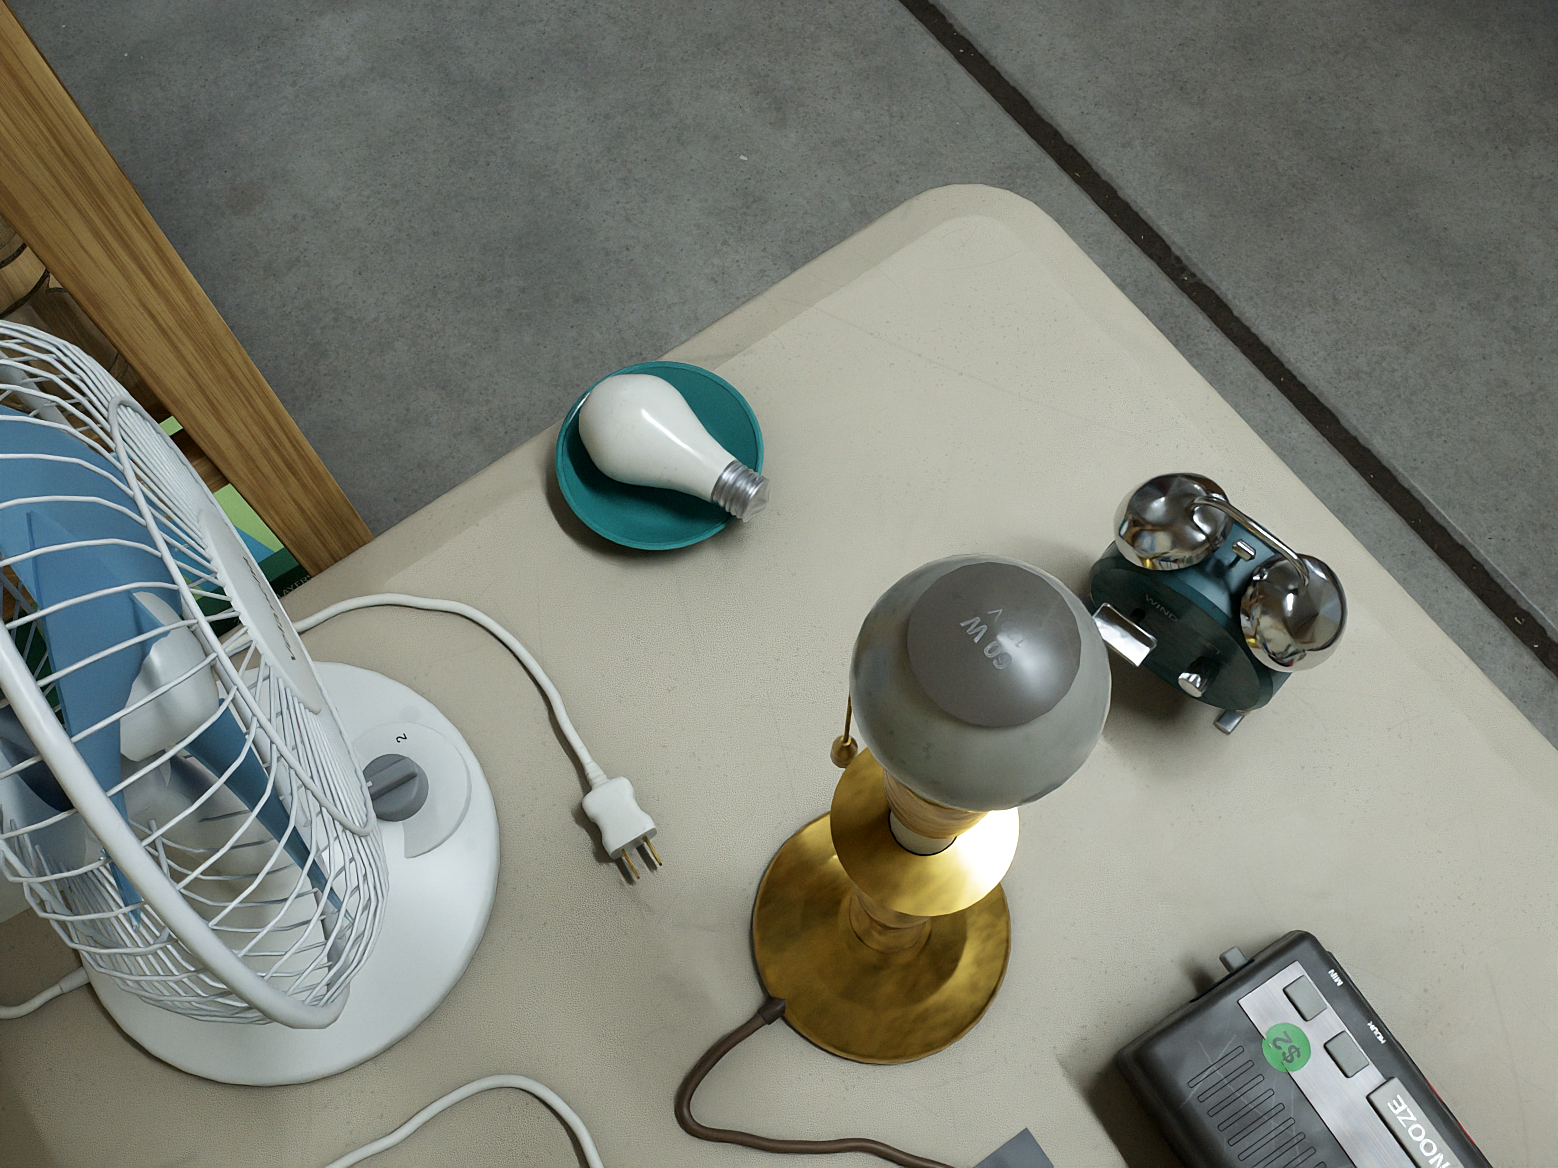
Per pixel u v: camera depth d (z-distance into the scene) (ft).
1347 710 2.511
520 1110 2.298
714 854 2.436
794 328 2.786
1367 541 5.235
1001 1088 2.302
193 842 1.986
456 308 5.613
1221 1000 2.150
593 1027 2.341
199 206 5.790
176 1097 2.311
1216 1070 2.114
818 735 2.506
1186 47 6.009
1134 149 5.836
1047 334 2.775
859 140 5.865
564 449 2.626
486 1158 2.274
